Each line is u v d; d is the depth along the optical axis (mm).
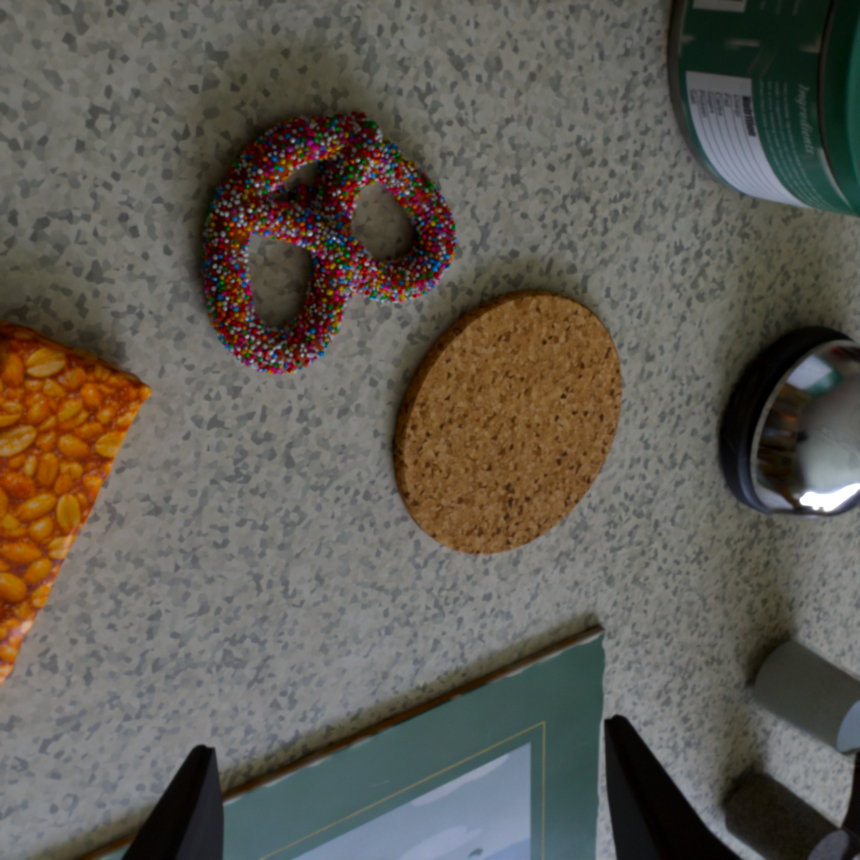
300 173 348
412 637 437
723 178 436
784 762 618
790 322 500
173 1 311
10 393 307
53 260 316
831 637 603
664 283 449
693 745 565
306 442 382
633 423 466
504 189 392
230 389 359
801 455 474
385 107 357
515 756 486
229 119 331
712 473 504
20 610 328
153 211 327
